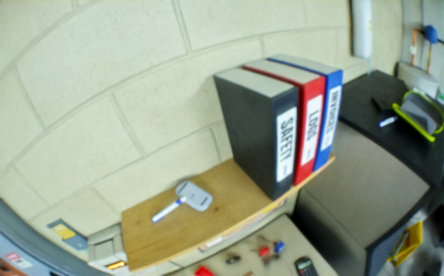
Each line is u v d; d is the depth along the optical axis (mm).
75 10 192
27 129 240
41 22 156
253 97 284
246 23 373
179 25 317
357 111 491
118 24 258
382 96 525
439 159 224
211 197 471
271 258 878
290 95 258
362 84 628
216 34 361
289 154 340
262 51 435
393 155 336
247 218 408
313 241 1016
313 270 728
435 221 793
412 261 709
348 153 521
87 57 261
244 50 412
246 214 417
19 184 265
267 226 1052
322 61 553
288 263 824
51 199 349
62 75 247
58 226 384
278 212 1061
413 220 1016
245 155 449
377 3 519
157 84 367
